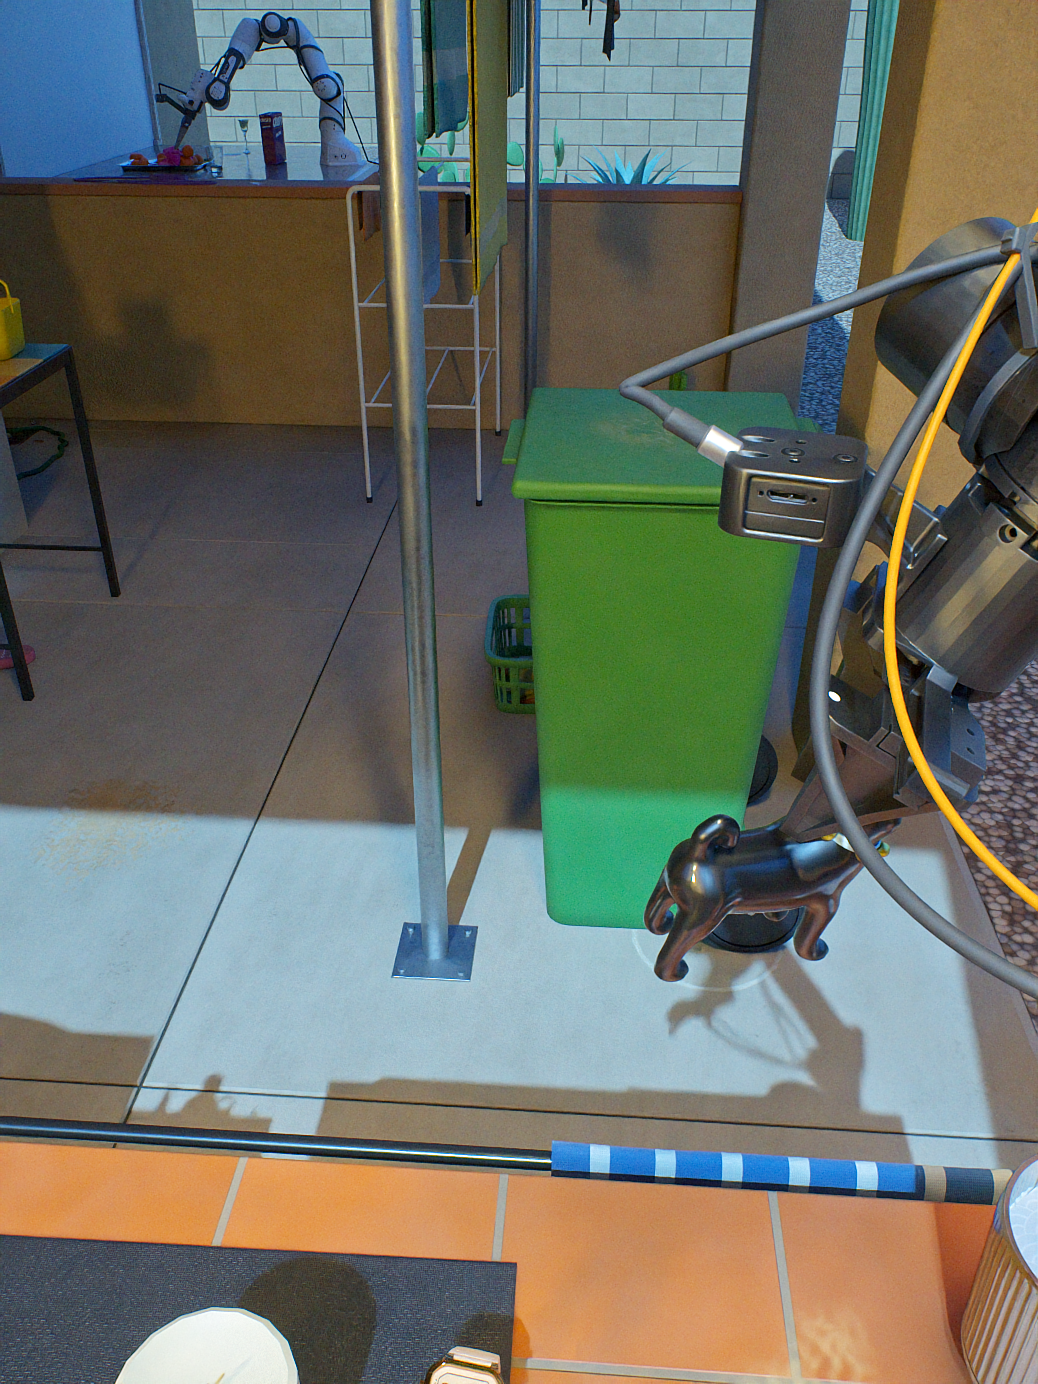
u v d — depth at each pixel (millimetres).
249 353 4519
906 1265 609
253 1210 637
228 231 4287
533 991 1995
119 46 5685
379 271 4322
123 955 2069
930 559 394
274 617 3207
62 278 4422
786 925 2034
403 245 1429
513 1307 588
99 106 5490
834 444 410
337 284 4358
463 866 2283
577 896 2090
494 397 4538
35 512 3865
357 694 2851
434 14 1578
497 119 2538
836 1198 644
